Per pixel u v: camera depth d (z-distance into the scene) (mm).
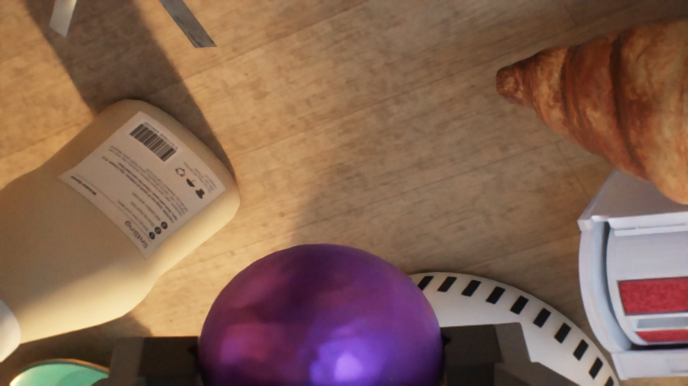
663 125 508
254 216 716
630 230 572
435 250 684
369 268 283
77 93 722
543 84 542
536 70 543
